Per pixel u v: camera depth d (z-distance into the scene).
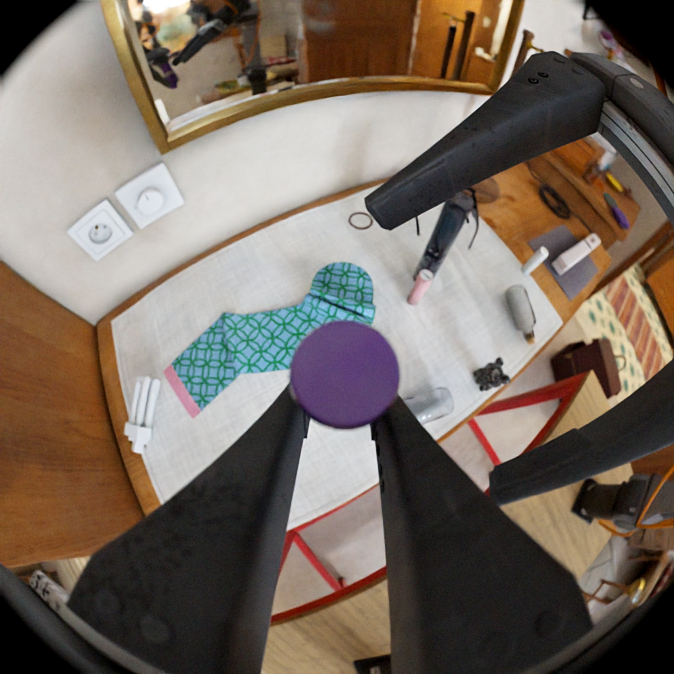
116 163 0.211
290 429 0.061
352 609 0.240
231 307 0.395
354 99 0.307
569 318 0.388
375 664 0.178
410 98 0.334
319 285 0.403
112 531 0.202
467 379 0.352
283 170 0.382
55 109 0.088
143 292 0.412
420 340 0.373
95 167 0.193
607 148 0.419
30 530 0.081
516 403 0.606
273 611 0.729
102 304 0.377
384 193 0.063
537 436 0.356
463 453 0.995
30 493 0.112
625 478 0.263
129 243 0.326
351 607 0.242
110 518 0.215
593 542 0.226
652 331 1.179
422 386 0.350
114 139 0.182
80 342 0.334
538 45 0.195
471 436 1.020
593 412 0.327
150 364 0.362
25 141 0.084
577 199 0.496
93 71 0.087
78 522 0.158
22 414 0.152
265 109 0.245
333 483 0.307
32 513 0.098
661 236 0.455
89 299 0.346
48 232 0.202
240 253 0.431
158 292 0.408
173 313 0.393
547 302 0.398
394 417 0.063
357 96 0.303
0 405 0.119
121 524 0.227
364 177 0.484
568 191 0.511
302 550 0.756
